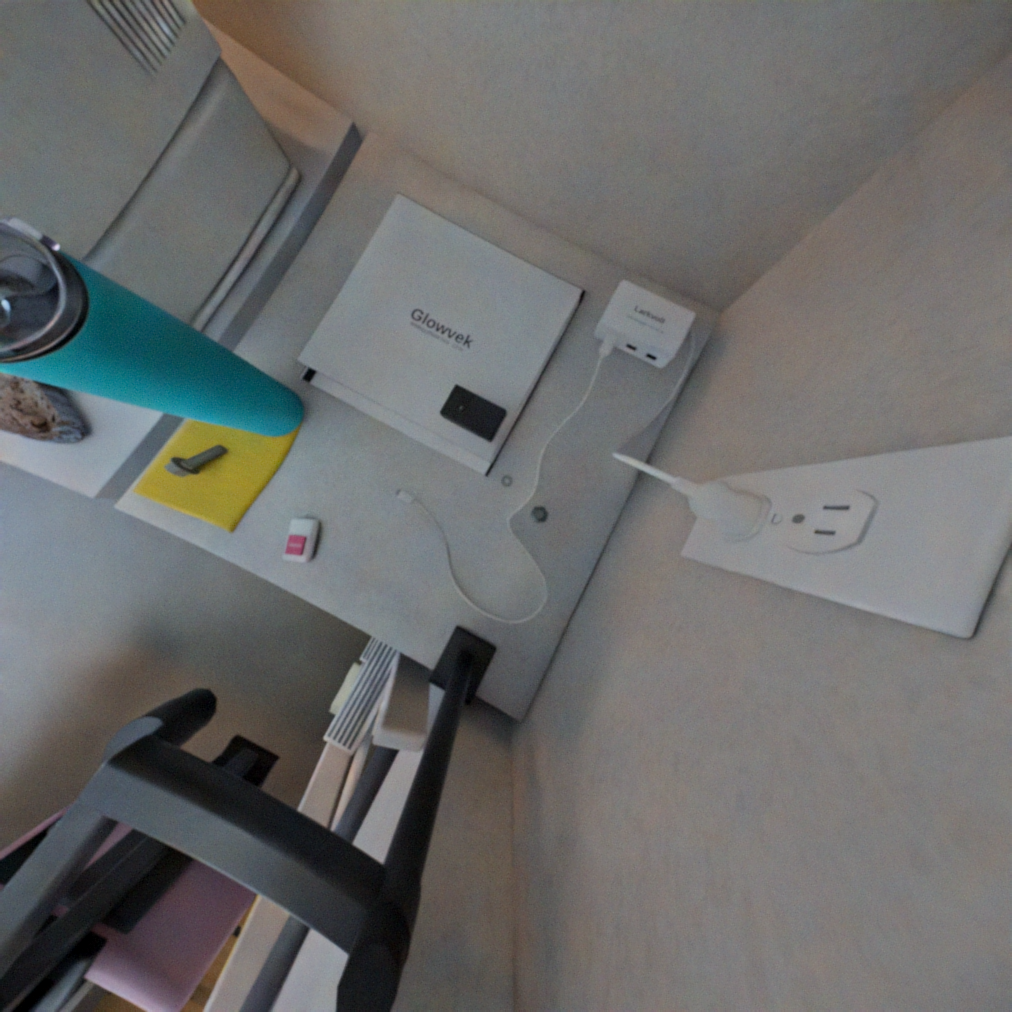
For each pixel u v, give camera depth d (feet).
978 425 0.346
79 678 3.358
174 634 3.400
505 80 0.940
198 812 0.425
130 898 0.635
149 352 0.674
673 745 0.469
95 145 0.868
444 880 0.648
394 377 1.104
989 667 0.267
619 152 0.941
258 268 1.221
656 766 0.481
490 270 1.155
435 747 0.642
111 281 0.657
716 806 0.385
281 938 0.951
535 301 1.142
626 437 1.159
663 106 0.830
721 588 0.520
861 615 0.341
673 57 0.767
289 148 1.276
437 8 0.905
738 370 0.854
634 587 0.783
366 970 0.387
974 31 0.643
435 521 1.107
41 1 0.782
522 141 1.039
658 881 0.415
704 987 0.344
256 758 0.843
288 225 1.242
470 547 1.107
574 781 0.650
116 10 0.854
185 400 0.777
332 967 0.678
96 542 3.503
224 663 3.369
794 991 0.293
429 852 0.673
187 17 0.923
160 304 1.057
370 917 0.411
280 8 1.132
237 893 0.695
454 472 1.138
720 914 0.348
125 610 3.427
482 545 1.108
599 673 0.745
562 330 1.159
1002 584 0.281
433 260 1.157
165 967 0.613
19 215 0.828
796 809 0.323
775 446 0.572
